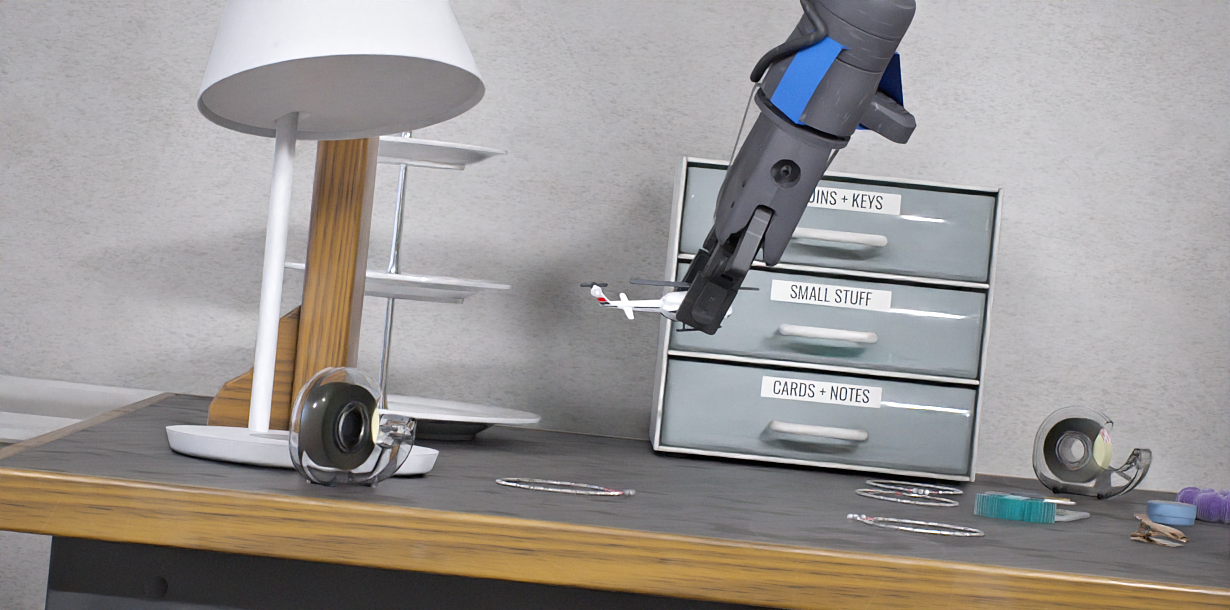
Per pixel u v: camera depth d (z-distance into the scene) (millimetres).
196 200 3200
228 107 2449
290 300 3202
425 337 3203
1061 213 3204
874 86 2481
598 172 3202
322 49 2337
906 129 2520
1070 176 3204
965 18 3202
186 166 3200
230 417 2631
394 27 2357
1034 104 3203
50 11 3198
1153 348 3206
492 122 3201
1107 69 3203
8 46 3199
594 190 3202
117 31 3199
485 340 3203
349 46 2338
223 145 3200
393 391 3203
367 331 3202
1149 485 3207
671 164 3202
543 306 3203
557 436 3101
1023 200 3204
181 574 2188
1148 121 3204
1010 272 3205
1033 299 3205
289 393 2631
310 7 2356
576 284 3203
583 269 3203
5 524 2132
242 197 3201
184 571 2188
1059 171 3204
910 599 2135
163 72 3199
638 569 2134
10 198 3200
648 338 3203
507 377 3203
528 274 3202
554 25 3201
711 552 2134
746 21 3202
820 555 2135
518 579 2135
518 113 3201
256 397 2484
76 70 3199
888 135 2521
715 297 2534
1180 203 3205
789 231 2491
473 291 2902
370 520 2133
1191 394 3206
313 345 2614
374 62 2375
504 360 3203
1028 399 3206
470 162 2909
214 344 3202
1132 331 3206
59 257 3200
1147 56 3204
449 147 2859
